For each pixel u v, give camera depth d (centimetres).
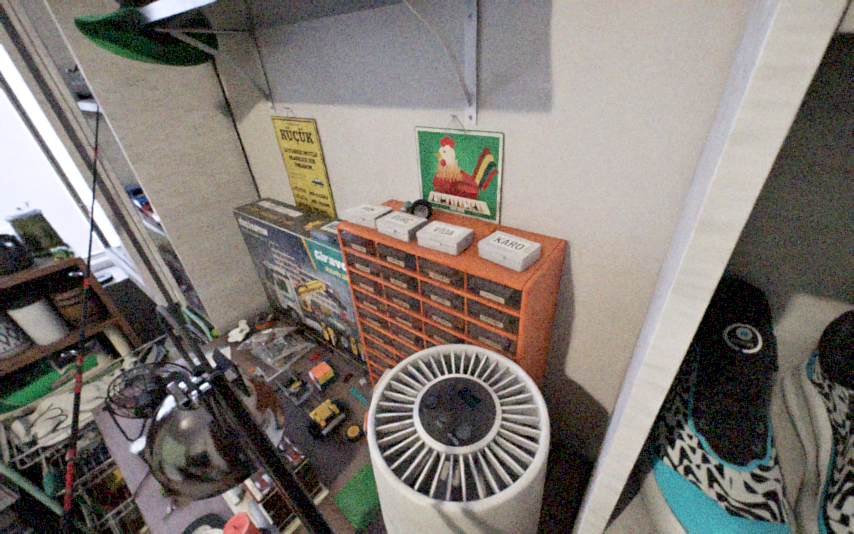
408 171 70.0
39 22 99.1
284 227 88.3
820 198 35.0
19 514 96.9
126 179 123.9
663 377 18.3
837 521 24.6
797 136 34.0
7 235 96.1
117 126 82.9
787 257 38.6
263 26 72.2
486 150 56.7
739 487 25.5
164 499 72.2
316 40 69.1
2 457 100.5
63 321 106.4
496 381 47.7
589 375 65.5
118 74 80.6
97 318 110.2
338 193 88.3
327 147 82.5
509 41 47.5
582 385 67.7
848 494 25.3
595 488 25.8
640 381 19.2
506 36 47.4
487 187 59.8
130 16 61.6
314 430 80.5
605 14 39.9
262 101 90.3
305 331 111.9
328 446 80.6
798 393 35.8
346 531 65.6
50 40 101.6
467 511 33.0
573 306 60.6
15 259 94.2
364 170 78.1
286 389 91.6
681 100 39.3
